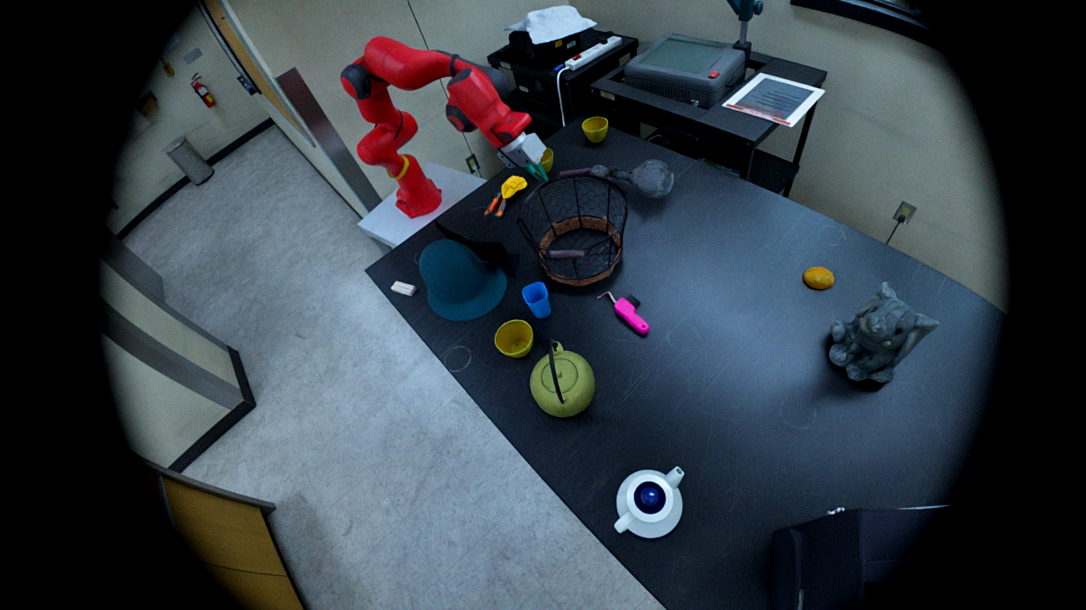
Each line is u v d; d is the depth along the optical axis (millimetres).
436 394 2041
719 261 1122
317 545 1673
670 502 672
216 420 2053
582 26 1666
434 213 1631
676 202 1291
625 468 848
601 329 1064
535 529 1583
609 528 783
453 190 1700
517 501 1663
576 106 1762
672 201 1297
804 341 935
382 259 1397
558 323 1100
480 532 1611
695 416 885
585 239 1270
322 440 1996
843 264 1036
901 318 704
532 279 1212
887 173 1563
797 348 928
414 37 1793
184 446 1966
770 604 644
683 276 1115
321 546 1668
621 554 750
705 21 1739
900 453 740
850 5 1242
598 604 1380
